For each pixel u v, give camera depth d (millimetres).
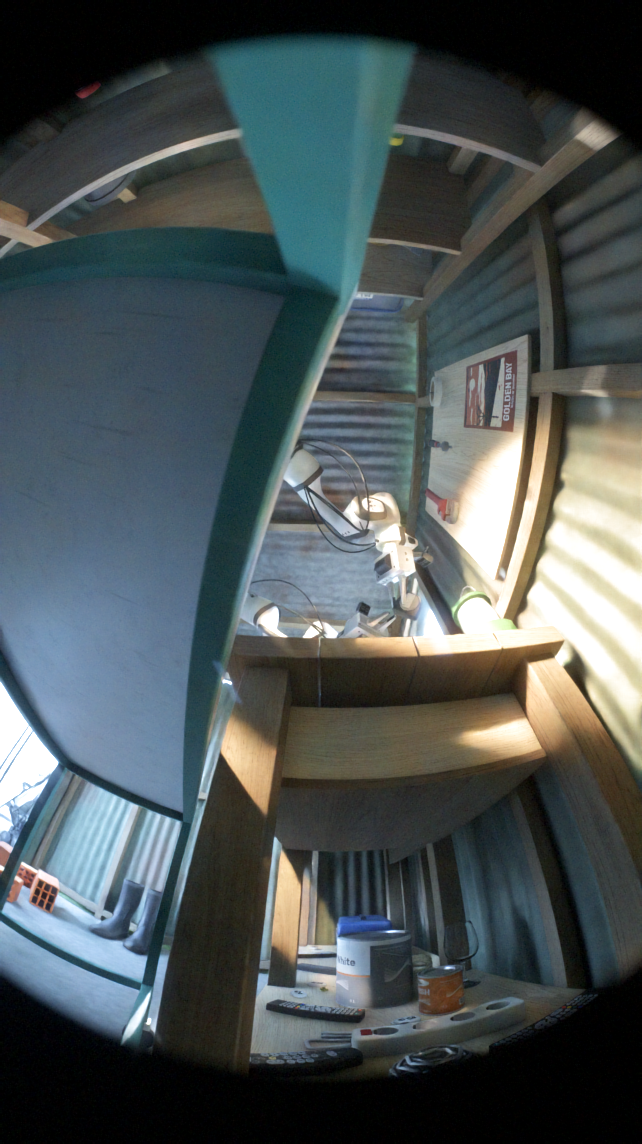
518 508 627
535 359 459
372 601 1914
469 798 342
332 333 116
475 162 221
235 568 147
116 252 70
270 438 118
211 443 142
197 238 73
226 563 146
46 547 176
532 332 436
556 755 263
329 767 331
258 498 130
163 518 162
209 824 199
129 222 337
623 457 286
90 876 690
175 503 158
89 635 216
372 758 341
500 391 548
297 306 92
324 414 1423
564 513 450
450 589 1094
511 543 653
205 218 368
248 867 163
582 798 185
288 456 146
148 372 123
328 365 1311
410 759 334
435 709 408
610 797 149
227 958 76
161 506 159
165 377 125
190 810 403
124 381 125
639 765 188
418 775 304
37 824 282
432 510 1118
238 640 430
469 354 770
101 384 124
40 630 224
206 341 117
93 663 236
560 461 449
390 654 400
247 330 115
